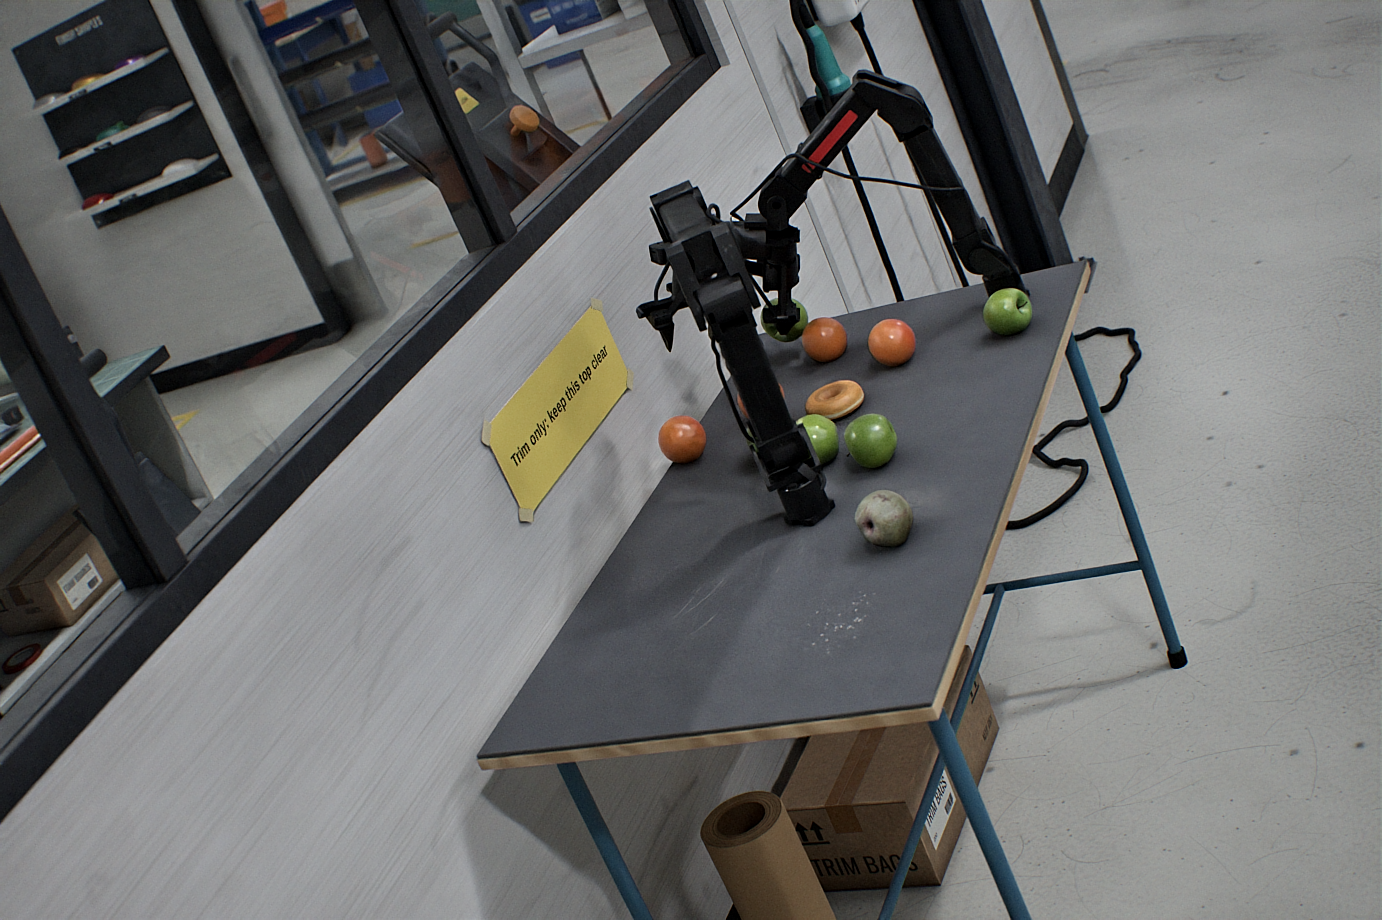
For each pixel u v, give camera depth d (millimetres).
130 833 1750
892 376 2761
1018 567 3625
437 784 2223
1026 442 2396
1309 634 3005
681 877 2708
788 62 3664
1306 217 4610
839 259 3709
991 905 2735
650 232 2987
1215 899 2528
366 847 2078
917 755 2853
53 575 4065
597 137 3046
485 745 2231
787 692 2063
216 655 1916
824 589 2246
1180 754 2871
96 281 7693
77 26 6984
